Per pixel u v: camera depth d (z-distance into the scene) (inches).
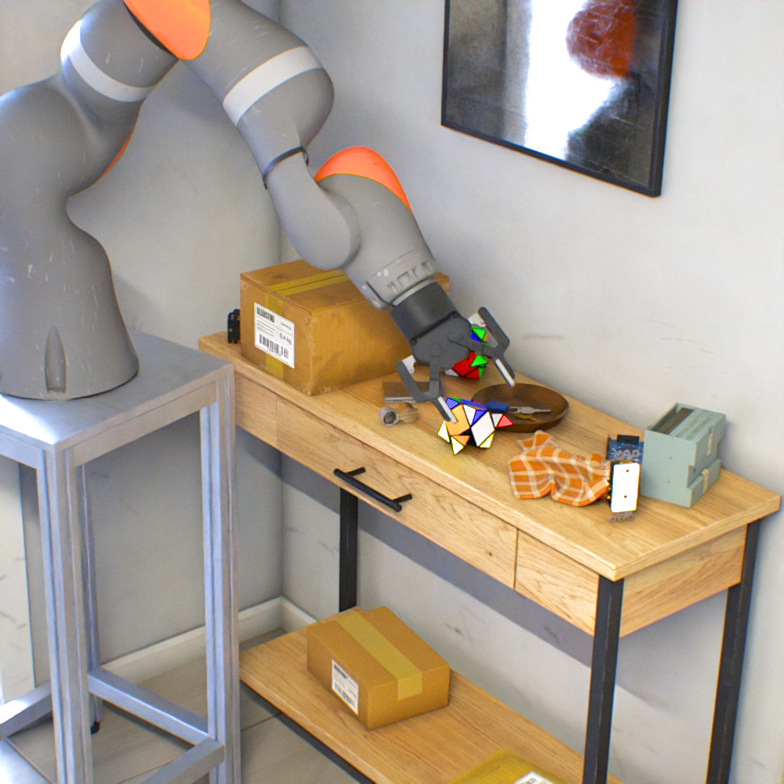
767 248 95.18
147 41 93.68
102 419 101.92
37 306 103.07
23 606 126.43
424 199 116.72
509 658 121.98
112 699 126.37
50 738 129.46
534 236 109.30
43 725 130.92
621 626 94.05
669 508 96.33
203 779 125.40
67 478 100.63
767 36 91.67
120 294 123.56
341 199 86.59
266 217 129.45
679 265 100.48
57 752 108.43
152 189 122.31
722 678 102.96
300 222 87.03
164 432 130.16
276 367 111.10
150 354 110.65
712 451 98.58
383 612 125.70
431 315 87.72
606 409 108.15
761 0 91.39
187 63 89.54
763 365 97.47
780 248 94.49
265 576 141.62
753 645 103.43
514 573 98.18
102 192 119.82
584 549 92.08
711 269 98.67
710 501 97.17
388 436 103.84
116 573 131.77
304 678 123.92
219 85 89.09
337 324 107.97
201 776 118.92
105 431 102.18
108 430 102.34
